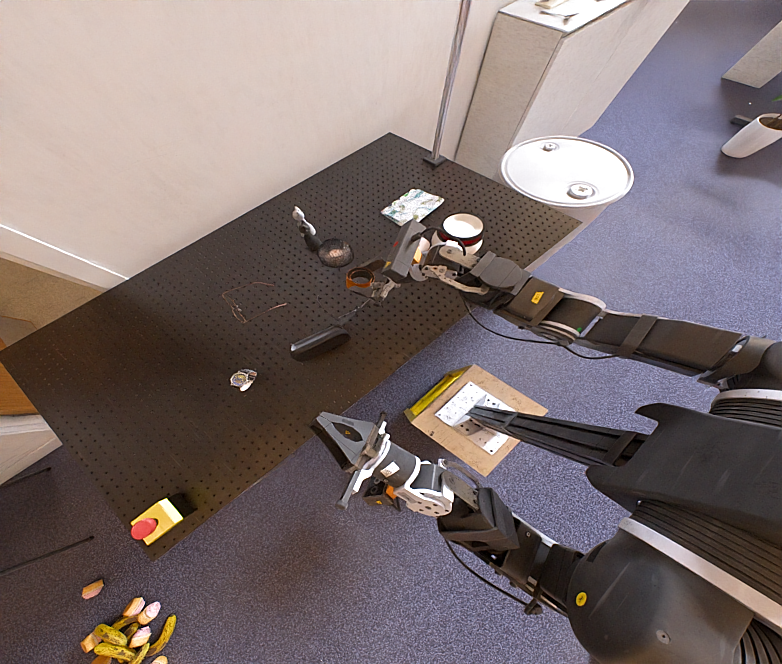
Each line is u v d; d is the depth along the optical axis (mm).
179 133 647
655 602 163
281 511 1196
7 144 499
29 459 1260
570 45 920
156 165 669
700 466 207
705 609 158
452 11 831
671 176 1824
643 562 187
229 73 617
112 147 592
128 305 750
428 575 1096
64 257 692
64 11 430
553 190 885
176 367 679
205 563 1137
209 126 673
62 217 634
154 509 521
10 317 1496
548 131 1397
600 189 879
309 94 762
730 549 170
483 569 1097
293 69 689
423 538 1142
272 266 780
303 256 789
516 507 1170
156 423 631
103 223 696
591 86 1289
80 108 519
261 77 660
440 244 382
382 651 1019
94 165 597
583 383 1350
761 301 1475
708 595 161
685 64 2268
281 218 845
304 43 660
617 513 1150
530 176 911
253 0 549
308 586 1097
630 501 240
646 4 1016
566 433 400
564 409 1309
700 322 1444
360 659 1013
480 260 349
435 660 1005
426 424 873
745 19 2481
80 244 701
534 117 1174
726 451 202
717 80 2176
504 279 347
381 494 348
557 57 928
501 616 1043
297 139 846
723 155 1877
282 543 1153
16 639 1069
